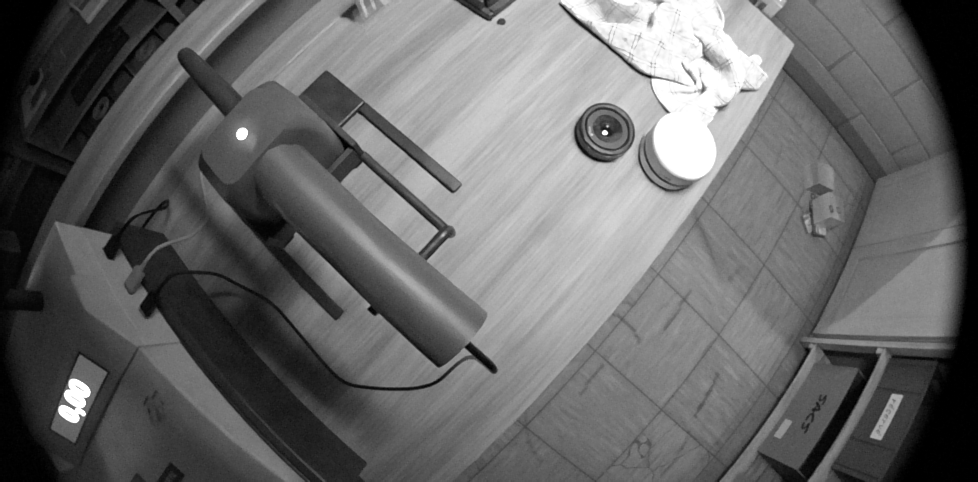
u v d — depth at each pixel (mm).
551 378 472
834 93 1335
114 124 366
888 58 945
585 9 520
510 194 499
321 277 487
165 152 492
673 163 443
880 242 1157
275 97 179
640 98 516
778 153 1448
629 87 518
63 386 256
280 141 179
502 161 504
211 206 498
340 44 526
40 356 251
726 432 1310
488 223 495
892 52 908
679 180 457
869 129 1277
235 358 416
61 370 252
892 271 1011
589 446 1313
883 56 962
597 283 486
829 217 1267
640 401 1331
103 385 284
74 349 258
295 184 177
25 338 265
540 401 1334
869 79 1104
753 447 1186
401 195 242
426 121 510
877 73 1046
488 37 526
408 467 458
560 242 492
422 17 531
